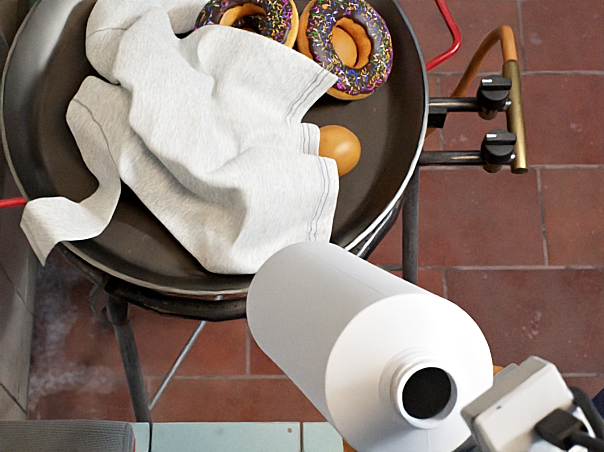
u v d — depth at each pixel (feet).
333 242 3.557
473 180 6.341
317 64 3.561
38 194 3.582
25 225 3.587
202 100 3.423
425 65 3.687
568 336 6.013
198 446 3.171
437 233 6.229
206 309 3.641
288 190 3.443
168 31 3.631
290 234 3.541
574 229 6.232
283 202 3.442
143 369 5.965
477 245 6.202
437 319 1.770
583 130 6.448
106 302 3.655
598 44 6.649
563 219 6.254
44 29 3.811
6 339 5.487
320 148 3.554
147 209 3.652
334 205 3.582
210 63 3.582
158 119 3.349
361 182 3.681
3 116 3.629
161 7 3.878
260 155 3.428
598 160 6.380
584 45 6.648
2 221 5.426
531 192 6.312
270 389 5.922
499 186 6.327
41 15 3.795
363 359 1.747
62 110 3.783
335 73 3.591
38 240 3.535
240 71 3.532
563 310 6.065
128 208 3.654
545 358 5.972
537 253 6.182
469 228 6.238
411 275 5.105
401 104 3.741
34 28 3.780
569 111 6.492
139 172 3.466
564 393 1.393
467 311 6.067
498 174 6.353
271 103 3.647
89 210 3.619
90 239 3.583
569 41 6.658
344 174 3.619
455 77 6.576
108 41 3.648
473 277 6.136
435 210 6.278
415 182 4.230
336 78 3.574
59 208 3.525
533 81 6.563
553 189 6.319
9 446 2.931
